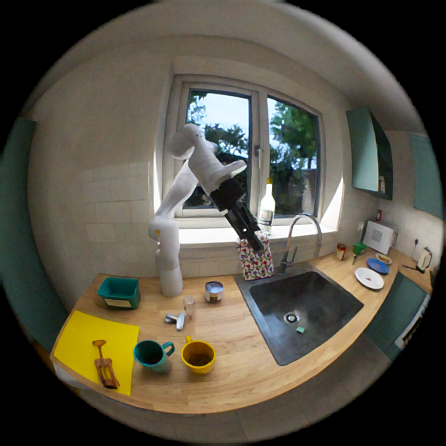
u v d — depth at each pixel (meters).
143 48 0.277
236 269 0.704
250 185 0.842
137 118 0.442
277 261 0.750
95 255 0.536
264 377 0.190
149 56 0.321
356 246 0.791
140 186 0.517
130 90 0.383
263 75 0.520
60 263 0.488
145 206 0.542
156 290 0.544
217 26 0.227
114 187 0.491
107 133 0.424
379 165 0.706
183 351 0.227
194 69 0.500
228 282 0.642
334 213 0.843
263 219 0.704
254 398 0.125
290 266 0.680
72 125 0.337
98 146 0.429
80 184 0.447
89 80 0.257
